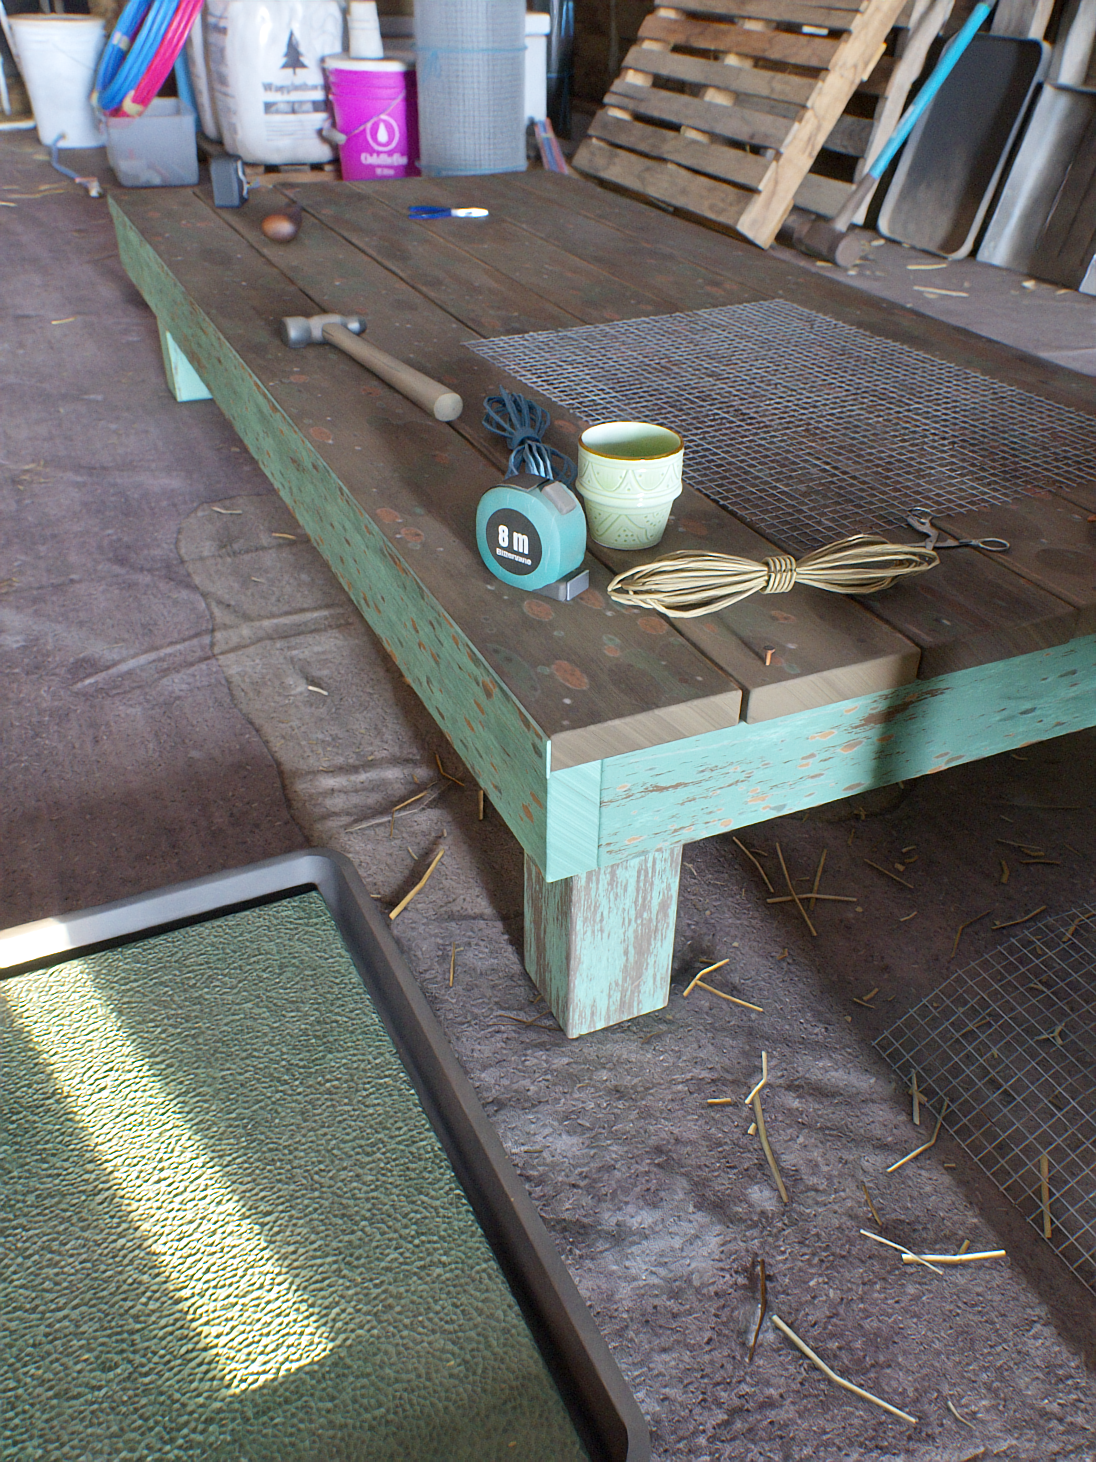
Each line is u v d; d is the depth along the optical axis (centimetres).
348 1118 83.4
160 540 167.9
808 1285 77.5
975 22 297.4
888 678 81.2
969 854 113.8
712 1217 81.4
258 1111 83.8
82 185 380.4
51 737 127.3
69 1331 70.8
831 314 151.3
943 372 131.4
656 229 191.6
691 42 356.9
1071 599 87.6
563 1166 84.4
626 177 364.8
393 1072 86.7
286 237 176.4
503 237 184.7
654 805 78.9
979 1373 73.1
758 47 330.7
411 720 131.1
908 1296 77.0
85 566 160.8
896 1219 81.5
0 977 95.5
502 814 83.8
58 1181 79.0
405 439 112.6
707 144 337.1
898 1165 84.8
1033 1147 86.6
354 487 102.8
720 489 103.6
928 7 322.2
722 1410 71.0
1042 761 126.8
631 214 201.0
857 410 120.7
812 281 165.1
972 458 110.7
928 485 105.2
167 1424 66.6
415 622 93.2
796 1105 89.2
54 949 96.6
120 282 283.7
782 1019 96.1
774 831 116.1
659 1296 76.7
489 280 162.6
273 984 93.7
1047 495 103.7
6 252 305.0
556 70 462.0
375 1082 86.0
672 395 123.6
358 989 93.4
